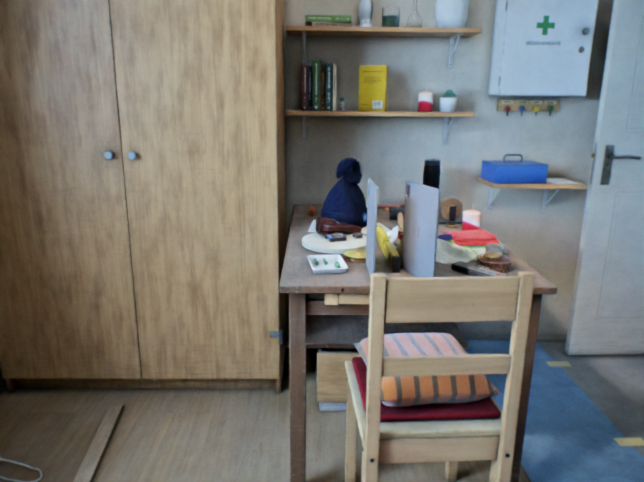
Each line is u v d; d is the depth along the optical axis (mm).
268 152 2042
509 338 2901
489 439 1358
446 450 1358
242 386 2370
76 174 2054
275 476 1825
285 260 1739
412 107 2575
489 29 2487
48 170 2049
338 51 2504
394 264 1626
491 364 1280
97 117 1999
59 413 2175
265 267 2162
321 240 1911
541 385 2437
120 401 2264
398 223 2172
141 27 1920
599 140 2432
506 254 1830
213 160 2047
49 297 2184
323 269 1598
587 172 2669
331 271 1606
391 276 1592
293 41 2490
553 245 2766
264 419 2148
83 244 2127
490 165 2499
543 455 1957
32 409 2201
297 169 2646
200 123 2010
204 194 2081
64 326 2218
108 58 1946
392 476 1830
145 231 2117
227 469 1857
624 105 2395
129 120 2004
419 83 2547
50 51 1937
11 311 2197
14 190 2067
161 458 1910
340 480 1809
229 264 2157
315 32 2354
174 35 1928
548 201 2657
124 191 2074
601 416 2202
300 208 2558
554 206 2712
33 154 2032
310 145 2616
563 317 2873
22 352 2246
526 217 2726
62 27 1916
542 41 2359
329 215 2131
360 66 2428
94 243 2127
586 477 1845
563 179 2599
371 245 1557
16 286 2169
